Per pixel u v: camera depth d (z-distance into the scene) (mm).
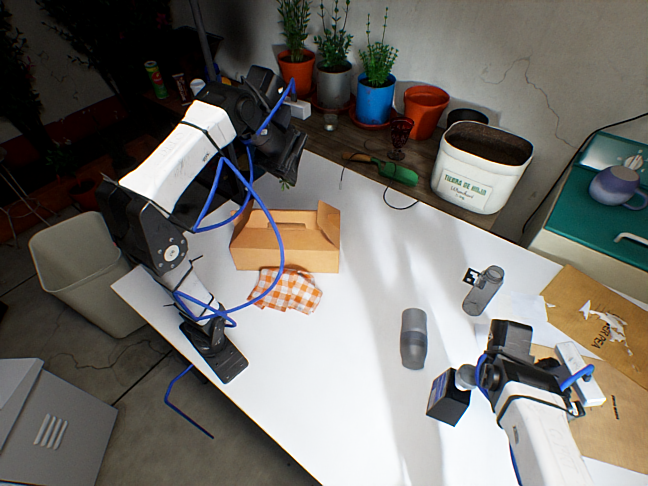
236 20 1815
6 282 1885
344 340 813
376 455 661
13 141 2232
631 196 974
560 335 815
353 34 1466
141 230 442
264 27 1732
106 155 2368
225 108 499
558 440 344
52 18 2104
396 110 1570
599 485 628
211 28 1968
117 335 1626
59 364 1587
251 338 818
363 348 799
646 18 927
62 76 2280
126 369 1570
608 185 973
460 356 785
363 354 790
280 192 1155
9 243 2068
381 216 1078
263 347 803
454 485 629
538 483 316
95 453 1302
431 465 650
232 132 531
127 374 1555
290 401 725
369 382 749
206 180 2154
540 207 1442
